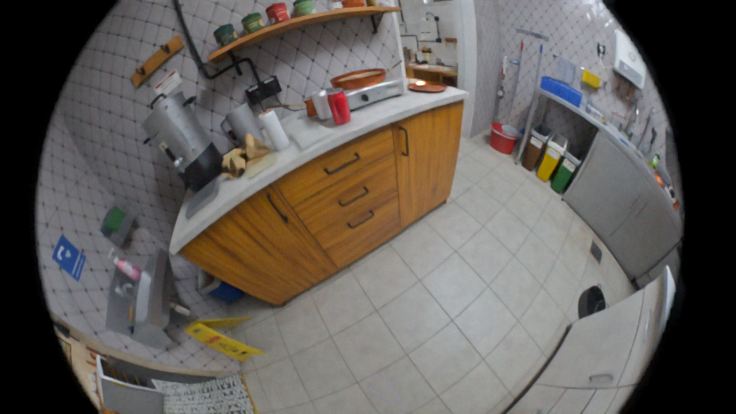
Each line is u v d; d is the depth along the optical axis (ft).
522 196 4.110
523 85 3.880
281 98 2.603
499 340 2.366
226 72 1.793
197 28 0.961
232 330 3.513
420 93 2.335
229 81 1.923
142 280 1.533
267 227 2.160
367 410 2.152
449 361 2.449
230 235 1.914
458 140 3.011
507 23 2.496
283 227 2.301
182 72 1.320
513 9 1.809
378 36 2.470
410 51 7.423
